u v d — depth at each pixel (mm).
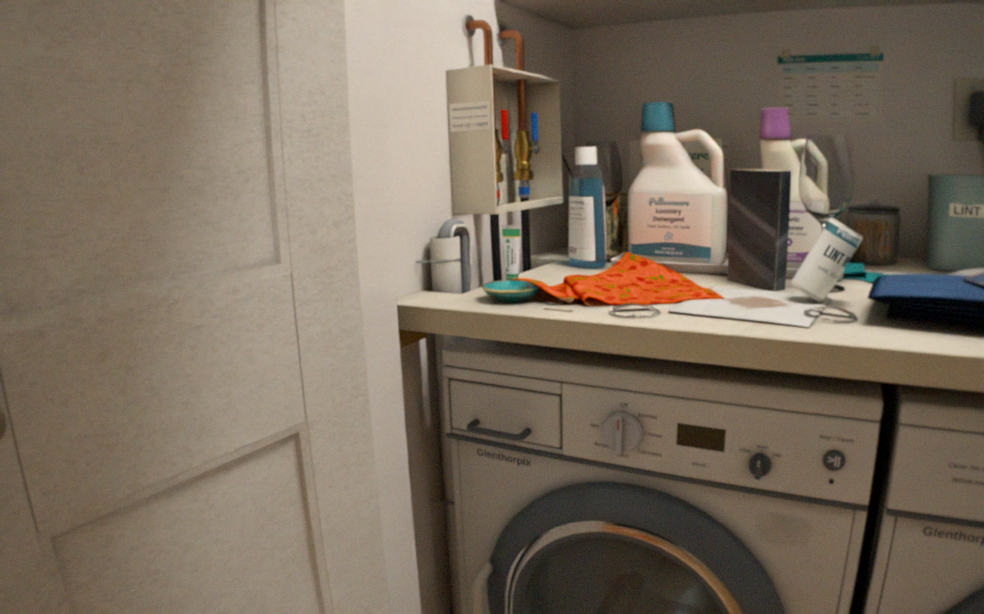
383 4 935
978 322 694
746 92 1354
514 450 962
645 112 1157
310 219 682
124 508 537
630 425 846
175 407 567
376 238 870
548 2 1238
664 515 843
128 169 520
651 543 848
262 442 654
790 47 1288
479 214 1217
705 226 1119
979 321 696
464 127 1091
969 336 671
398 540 958
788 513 786
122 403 523
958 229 1035
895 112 1210
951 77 1141
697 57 1390
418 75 1024
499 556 996
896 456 697
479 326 901
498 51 1233
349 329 743
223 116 592
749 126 1366
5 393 441
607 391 869
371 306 871
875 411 701
